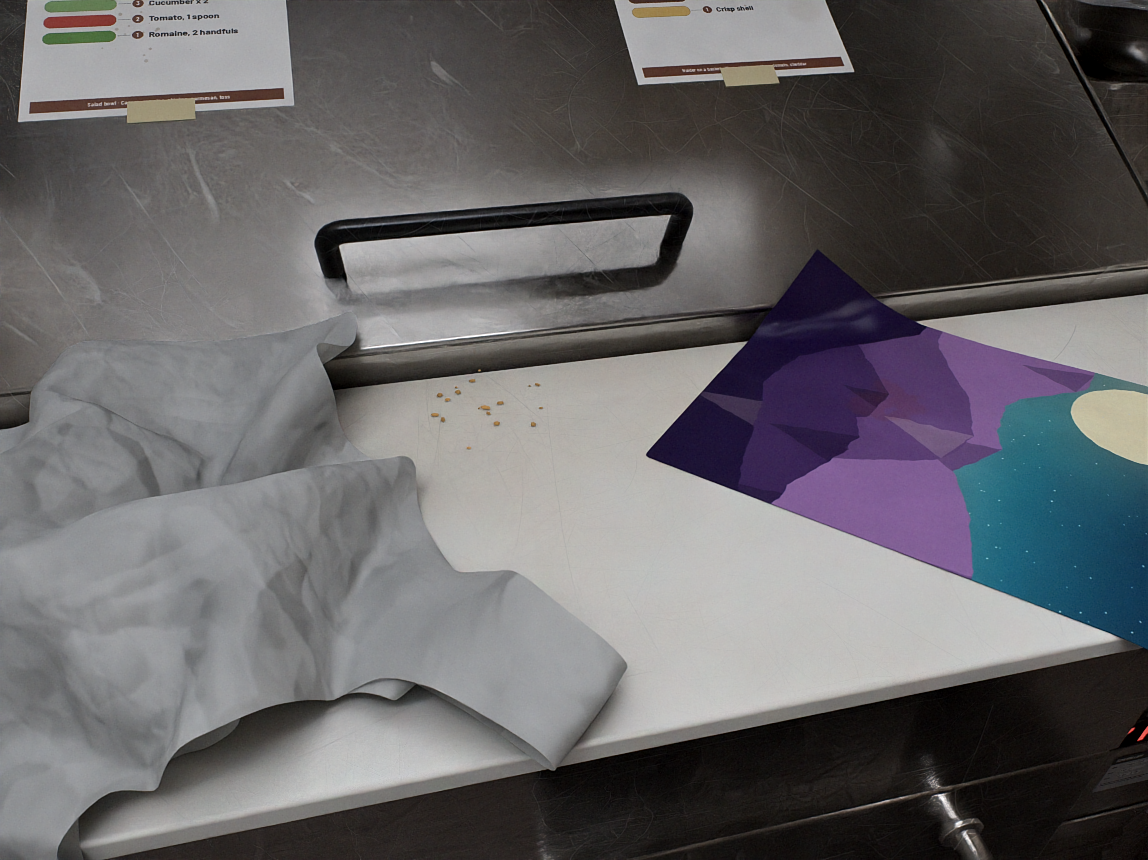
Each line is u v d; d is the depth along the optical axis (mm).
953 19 666
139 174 524
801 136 598
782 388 492
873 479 427
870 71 632
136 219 511
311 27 588
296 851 383
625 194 560
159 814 286
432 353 507
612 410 476
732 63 619
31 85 542
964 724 451
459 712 318
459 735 310
